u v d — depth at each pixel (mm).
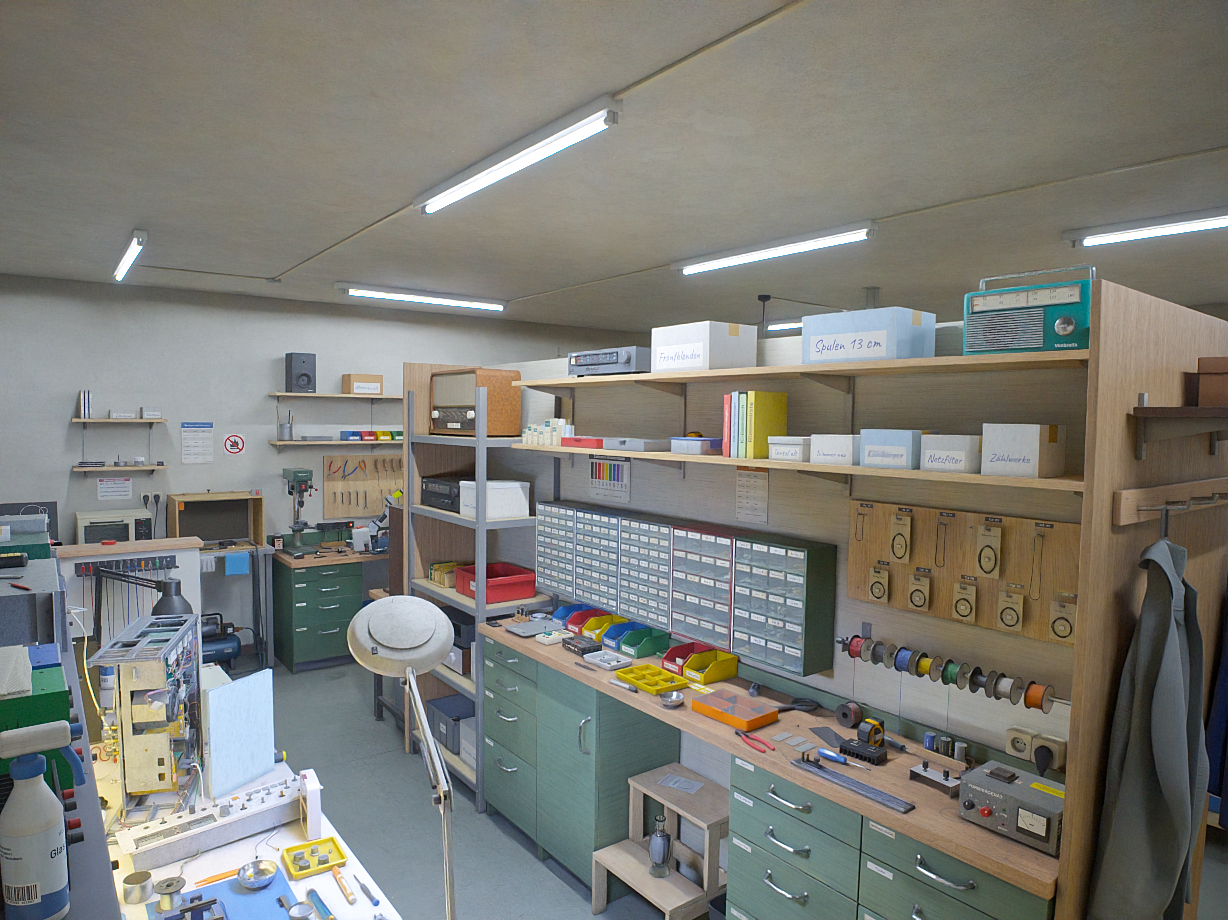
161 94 2068
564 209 3250
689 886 2577
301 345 5907
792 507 2575
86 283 5032
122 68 1903
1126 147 2357
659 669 2766
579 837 2873
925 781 1951
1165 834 1477
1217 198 2843
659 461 2921
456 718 4135
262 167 2707
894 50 1786
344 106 2165
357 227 3588
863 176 2736
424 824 3402
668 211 3260
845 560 2411
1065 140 2320
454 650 3816
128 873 1653
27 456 4884
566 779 2934
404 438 4044
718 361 2531
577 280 4942
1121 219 3195
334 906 1569
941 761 2044
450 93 2077
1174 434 1535
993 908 1617
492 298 5736
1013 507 1989
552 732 3006
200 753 2153
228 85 2017
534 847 3234
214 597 5618
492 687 3388
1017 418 1976
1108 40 1693
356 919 1529
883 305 5783
